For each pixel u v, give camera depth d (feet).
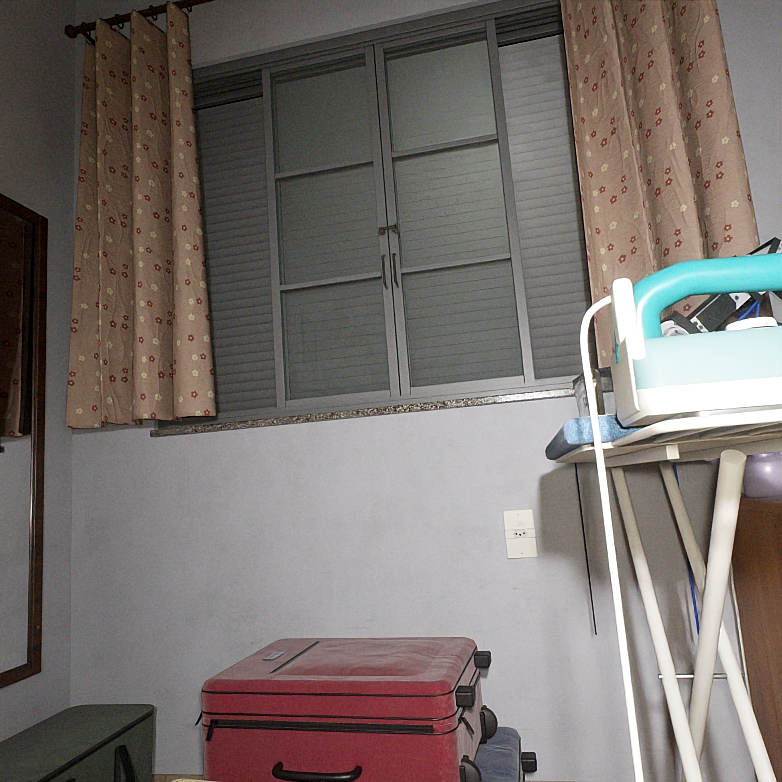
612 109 5.101
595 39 5.288
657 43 5.031
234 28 6.505
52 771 4.175
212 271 6.597
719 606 2.612
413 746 3.458
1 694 5.101
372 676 3.723
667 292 1.689
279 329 6.024
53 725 4.908
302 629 5.468
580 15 5.504
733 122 4.842
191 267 5.749
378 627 5.334
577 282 5.766
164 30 6.689
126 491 6.013
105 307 5.740
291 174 6.234
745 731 2.789
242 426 5.768
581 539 5.093
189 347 5.628
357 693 3.591
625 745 4.817
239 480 5.787
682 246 4.812
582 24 5.478
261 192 6.603
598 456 1.709
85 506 6.082
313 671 3.874
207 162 6.807
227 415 5.997
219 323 6.491
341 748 3.569
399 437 5.528
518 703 5.019
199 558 5.761
